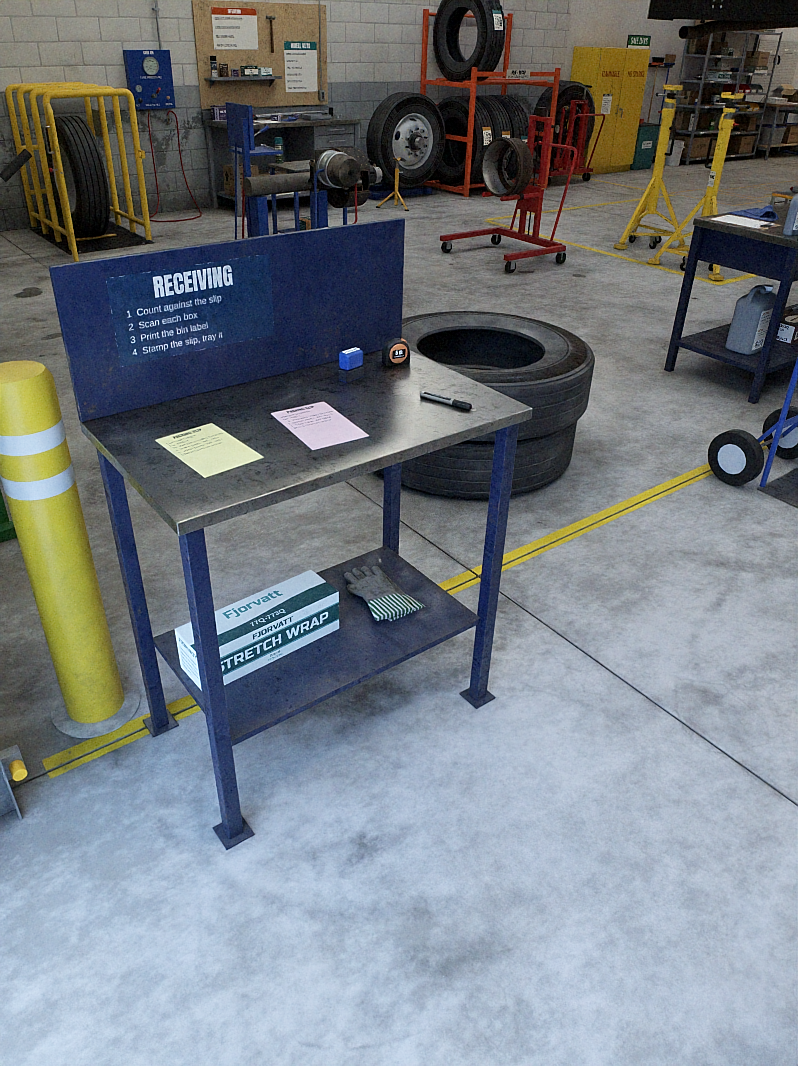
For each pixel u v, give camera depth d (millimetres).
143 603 2059
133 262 1692
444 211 8901
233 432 1757
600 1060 1568
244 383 1997
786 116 14520
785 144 14095
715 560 3098
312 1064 1552
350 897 1863
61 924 1784
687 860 1963
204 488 1544
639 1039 1603
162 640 2143
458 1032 1610
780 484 3625
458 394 1967
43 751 2212
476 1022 1628
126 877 1890
